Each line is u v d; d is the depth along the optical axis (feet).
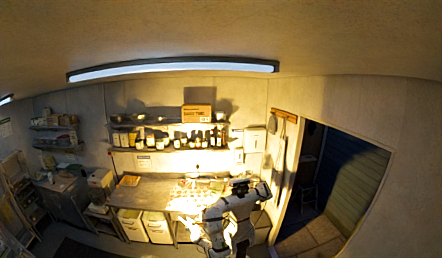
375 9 0.361
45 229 3.686
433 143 0.721
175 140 6.090
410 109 1.147
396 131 1.431
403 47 0.531
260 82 6.558
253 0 0.618
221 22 0.934
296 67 2.724
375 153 4.694
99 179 5.483
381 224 1.388
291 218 7.731
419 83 0.921
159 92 6.115
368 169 4.988
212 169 7.315
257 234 5.791
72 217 4.643
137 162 6.745
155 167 6.925
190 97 6.346
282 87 5.369
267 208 6.632
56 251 2.963
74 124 5.363
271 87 6.317
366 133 2.079
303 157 8.526
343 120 2.678
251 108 6.803
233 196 3.080
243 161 7.419
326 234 6.035
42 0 0.183
